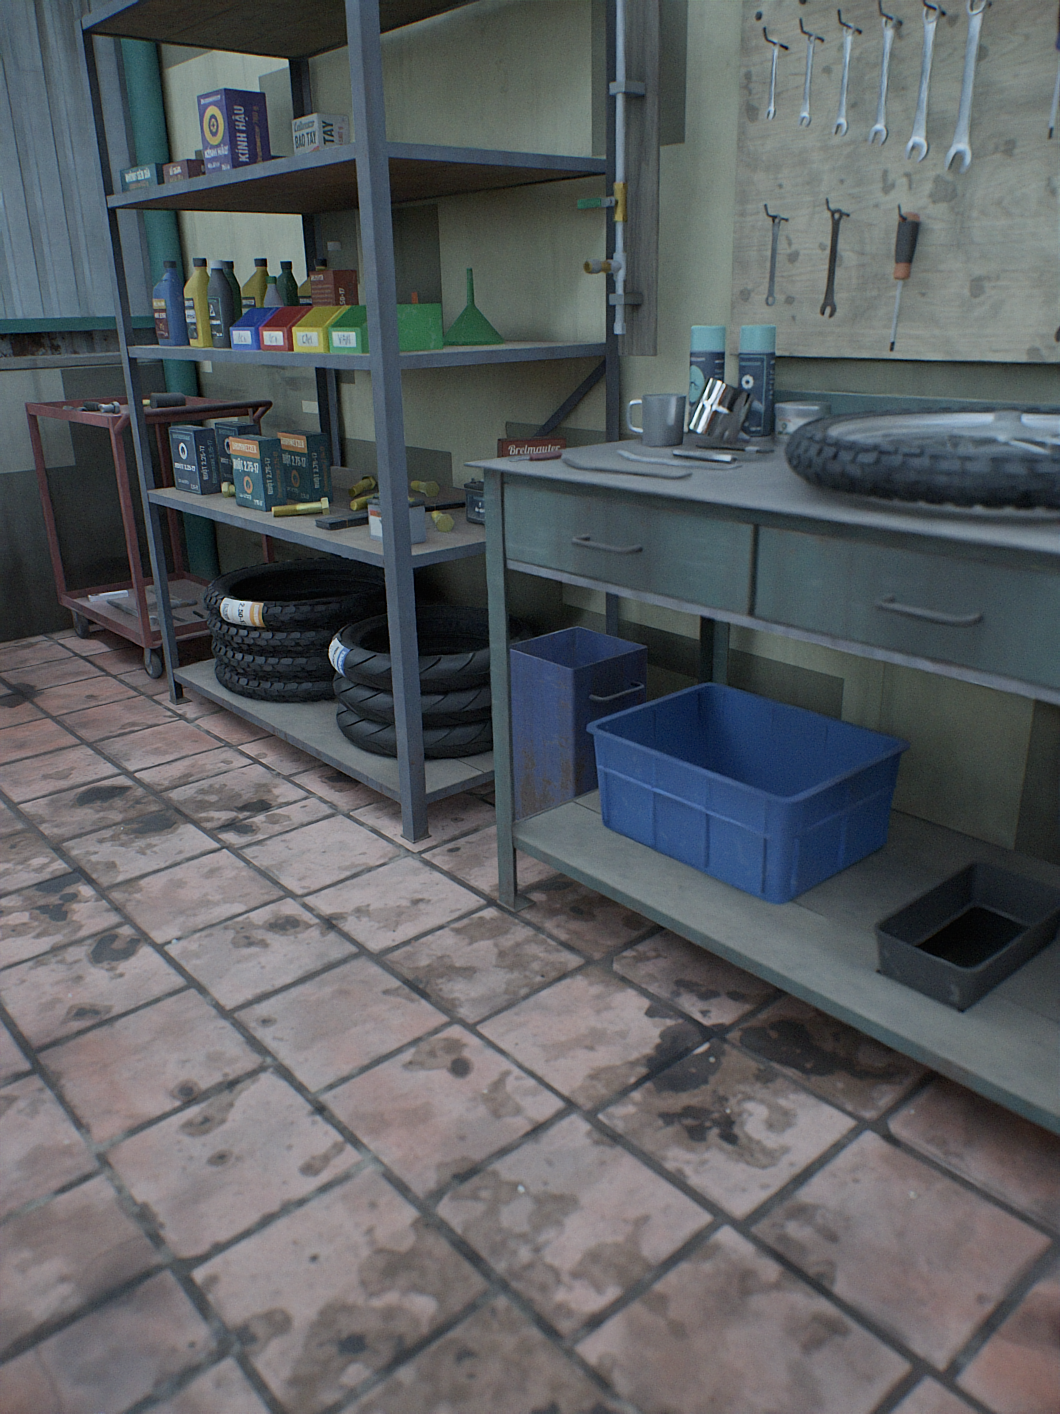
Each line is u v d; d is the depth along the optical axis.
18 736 3.016
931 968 1.515
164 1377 1.197
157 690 3.352
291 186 2.418
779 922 1.737
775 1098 1.590
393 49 2.767
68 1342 1.241
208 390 3.989
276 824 2.468
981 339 1.805
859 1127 1.534
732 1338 1.227
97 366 3.857
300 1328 1.251
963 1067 1.401
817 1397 1.159
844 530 1.344
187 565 4.252
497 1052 1.705
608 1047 1.707
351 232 3.090
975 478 1.222
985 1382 1.170
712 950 1.703
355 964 1.939
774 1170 1.460
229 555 4.187
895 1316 1.248
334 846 2.361
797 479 1.589
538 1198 1.424
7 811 2.566
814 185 1.965
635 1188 1.437
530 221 2.548
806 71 1.886
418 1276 1.314
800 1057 1.674
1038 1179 1.435
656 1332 1.236
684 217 2.217
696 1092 1.607
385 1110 1.586
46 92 3.614
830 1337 1.225
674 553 1.560
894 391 1.963
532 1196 1.428
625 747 1.942
